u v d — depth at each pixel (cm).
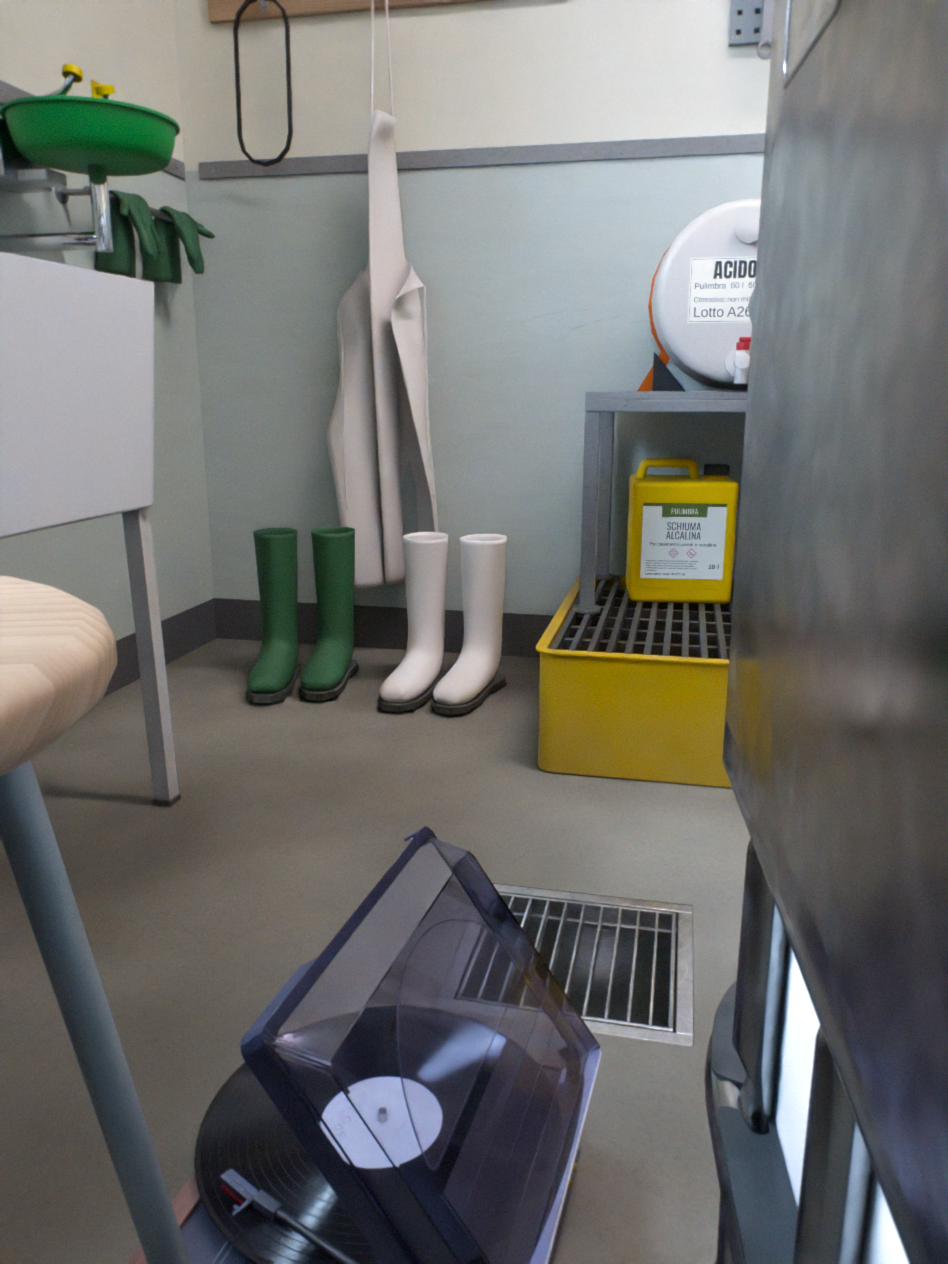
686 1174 86.8
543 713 175.4
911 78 21.9
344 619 230.2
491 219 230.2
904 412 21.7
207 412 257.7
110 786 171.3
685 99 215.1
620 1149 89.6
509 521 247.1
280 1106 57.1
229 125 238.2
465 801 165.4
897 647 21.7
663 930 130.7
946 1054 18.3
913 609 20.8
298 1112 56.8
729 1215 44.3
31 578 194.0
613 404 190.0
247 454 258.1
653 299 194.4
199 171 242.0
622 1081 98.5
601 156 221.1
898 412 22.1
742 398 184.5
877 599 23.3
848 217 26.9
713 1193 84.7
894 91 23.1
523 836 152.5
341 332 235.6
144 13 222.2
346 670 228.4
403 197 233.4
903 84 22.4
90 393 131.2
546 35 218.1
